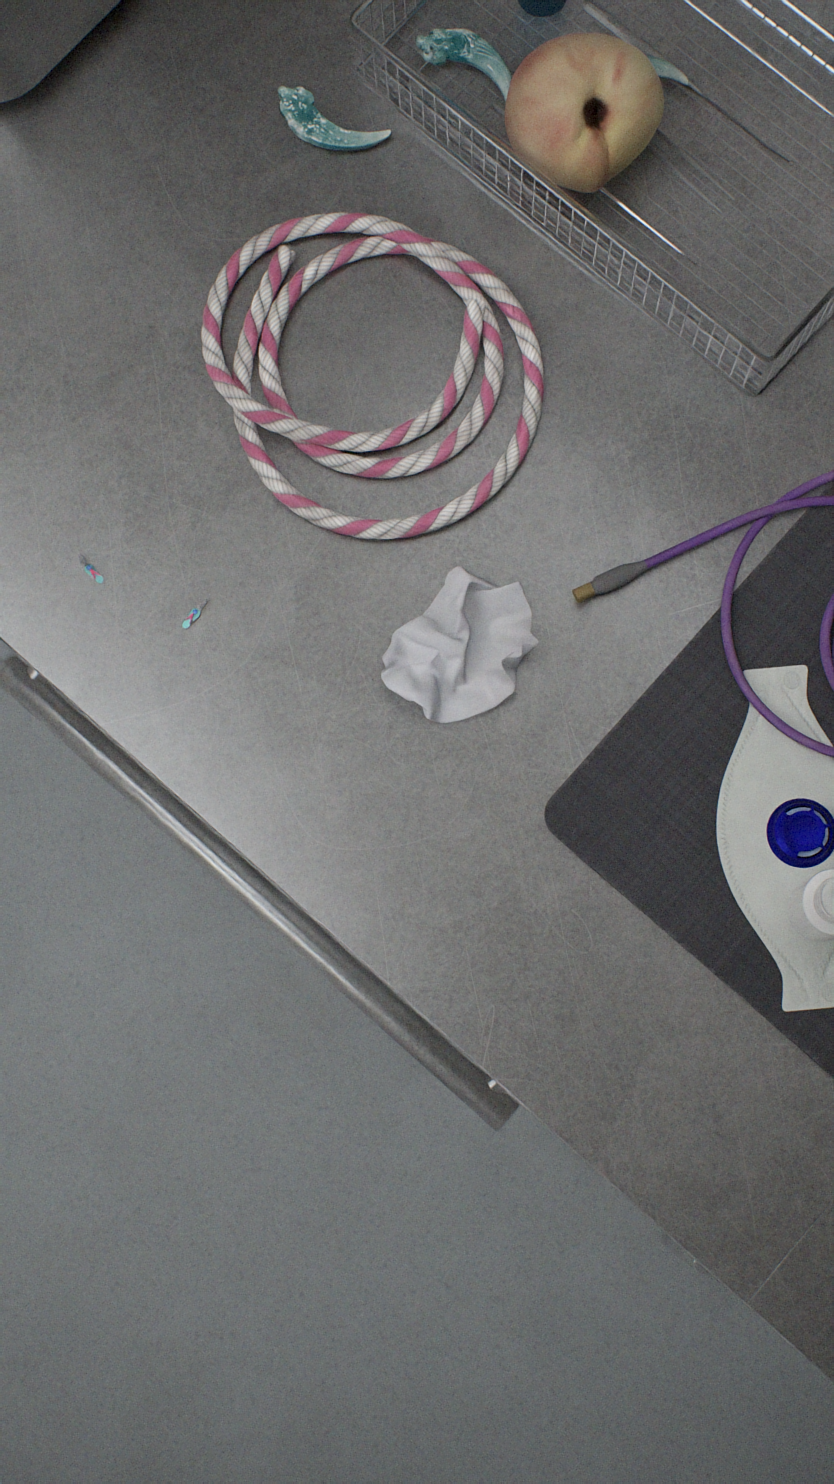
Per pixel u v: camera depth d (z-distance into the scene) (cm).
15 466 105.8
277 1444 181.9
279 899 122.4
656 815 101.4
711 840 101.1
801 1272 97.3
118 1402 182.8
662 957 100.3
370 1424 182.1
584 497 105.0
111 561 104.7
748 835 100.5
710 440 105.5
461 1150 186.6
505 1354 183.1
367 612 104.0
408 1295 184.2
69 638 103.9
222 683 103.4
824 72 109.4
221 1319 184.1
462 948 100.6
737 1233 97.7
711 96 109.2
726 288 107.1
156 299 107.4
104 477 105.6
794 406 105.8
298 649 103.6
